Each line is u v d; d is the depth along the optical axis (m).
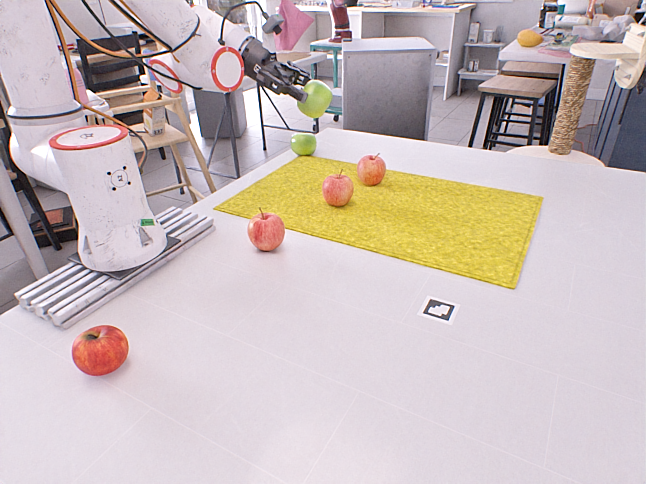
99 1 3.304
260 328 0.674
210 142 3.739
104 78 3.469
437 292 0.736
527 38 1.770
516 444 0.499
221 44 0.888
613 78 3.372
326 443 0.507
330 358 0.618
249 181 1.147
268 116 4.356
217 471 0.483
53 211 2.511
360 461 0.488
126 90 2.164
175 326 0.683
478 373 0.588
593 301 0.705
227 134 3.780
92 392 0.579
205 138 3.834
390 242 0.866
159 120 2.059
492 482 0.464
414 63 2.289
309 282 0.769
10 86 0.705
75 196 0.700
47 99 0.723
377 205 1.002
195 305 0.725
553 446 0.496
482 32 4.766
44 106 0.724
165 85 0.913
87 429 0.532
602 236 0.870
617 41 1.830
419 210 0.976
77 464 0.494
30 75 0.697
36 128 0.725
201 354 0.631
